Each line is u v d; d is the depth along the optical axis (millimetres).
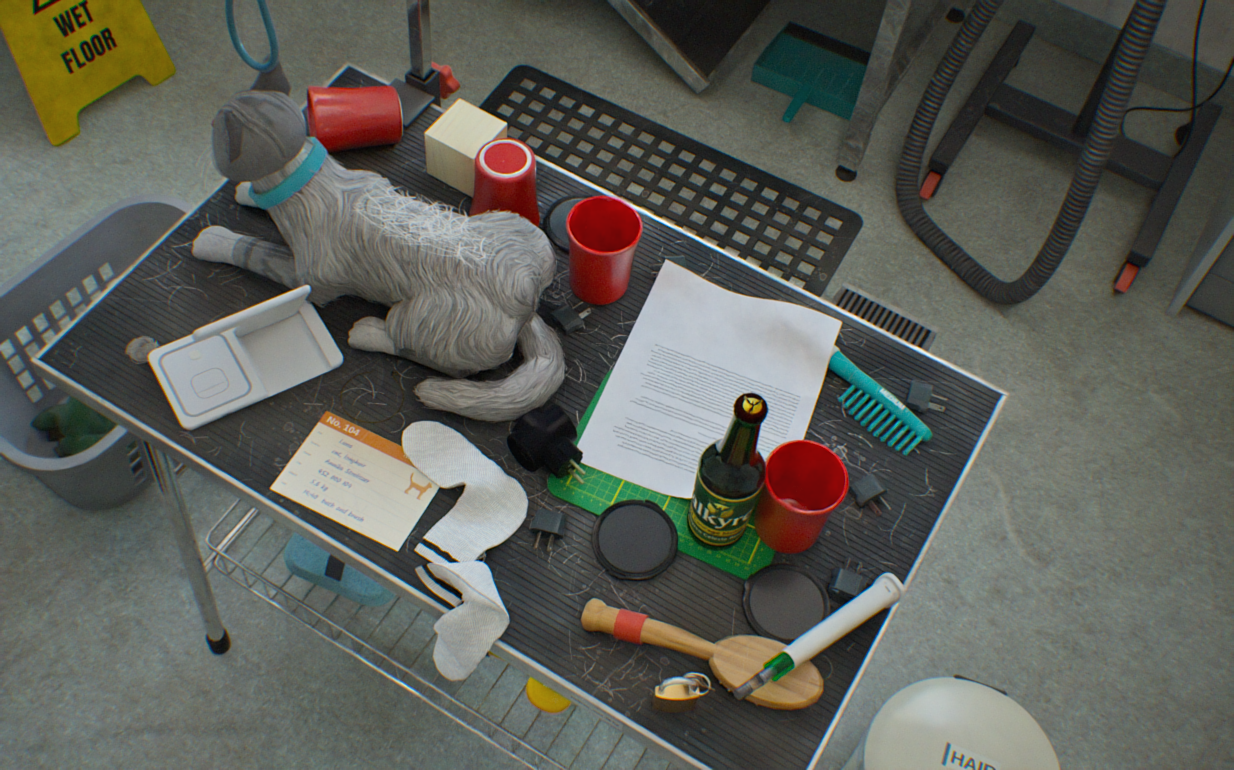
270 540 2172
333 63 2781
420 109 1645
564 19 2902
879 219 2645
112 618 2084
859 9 2984
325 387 1422
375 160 1605
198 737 1991
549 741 2023
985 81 2731
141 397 1401
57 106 2567
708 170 2687
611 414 1424
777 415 1440
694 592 1320
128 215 2216
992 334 2507
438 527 1330
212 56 2769
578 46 2858
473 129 1549
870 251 2598
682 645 1252
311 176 1379
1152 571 2253
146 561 2140
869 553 1357
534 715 2044
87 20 2540
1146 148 2656
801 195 2658
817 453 1306
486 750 2009
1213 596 2235
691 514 1322
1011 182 2725
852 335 1507
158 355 1416
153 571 2132
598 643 1284
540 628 1289
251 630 2088
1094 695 2123
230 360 1419
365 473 1368
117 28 2593
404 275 1386
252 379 1407
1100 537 2282
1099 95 2567
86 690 2018
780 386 1461
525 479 1377
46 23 2481
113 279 2260
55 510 2179
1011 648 2158
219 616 1986
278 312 1383
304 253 1399
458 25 2869
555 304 1503
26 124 2632
